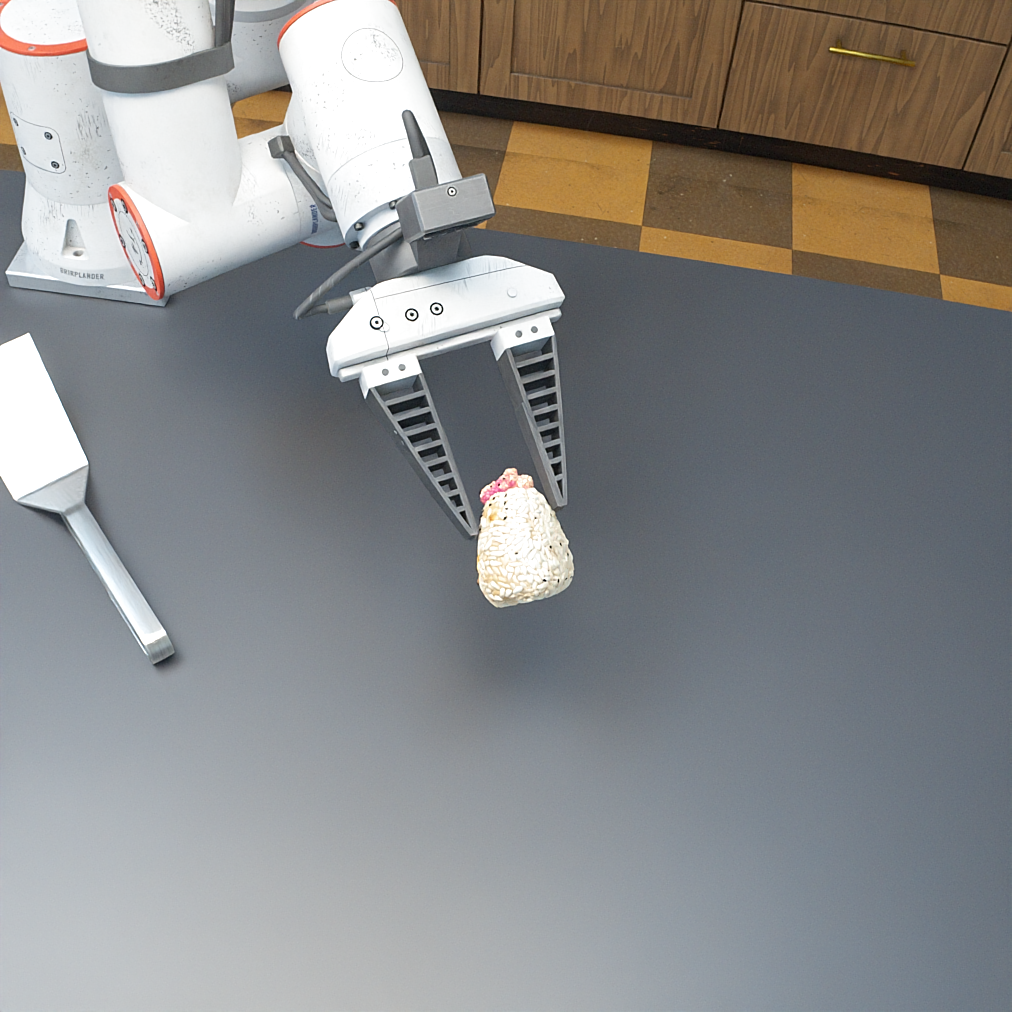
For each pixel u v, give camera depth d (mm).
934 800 767
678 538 885
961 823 758
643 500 905
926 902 725
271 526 872
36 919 689
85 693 783
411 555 864
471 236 1074
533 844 738
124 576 806
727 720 797
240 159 768
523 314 723
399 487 900
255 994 672
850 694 813
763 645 833
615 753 779
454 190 629
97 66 690
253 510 880
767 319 1030
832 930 712
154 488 887
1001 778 779
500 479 706
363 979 682
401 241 697
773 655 829
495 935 702
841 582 869
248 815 739
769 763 779
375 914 706
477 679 806
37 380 891
